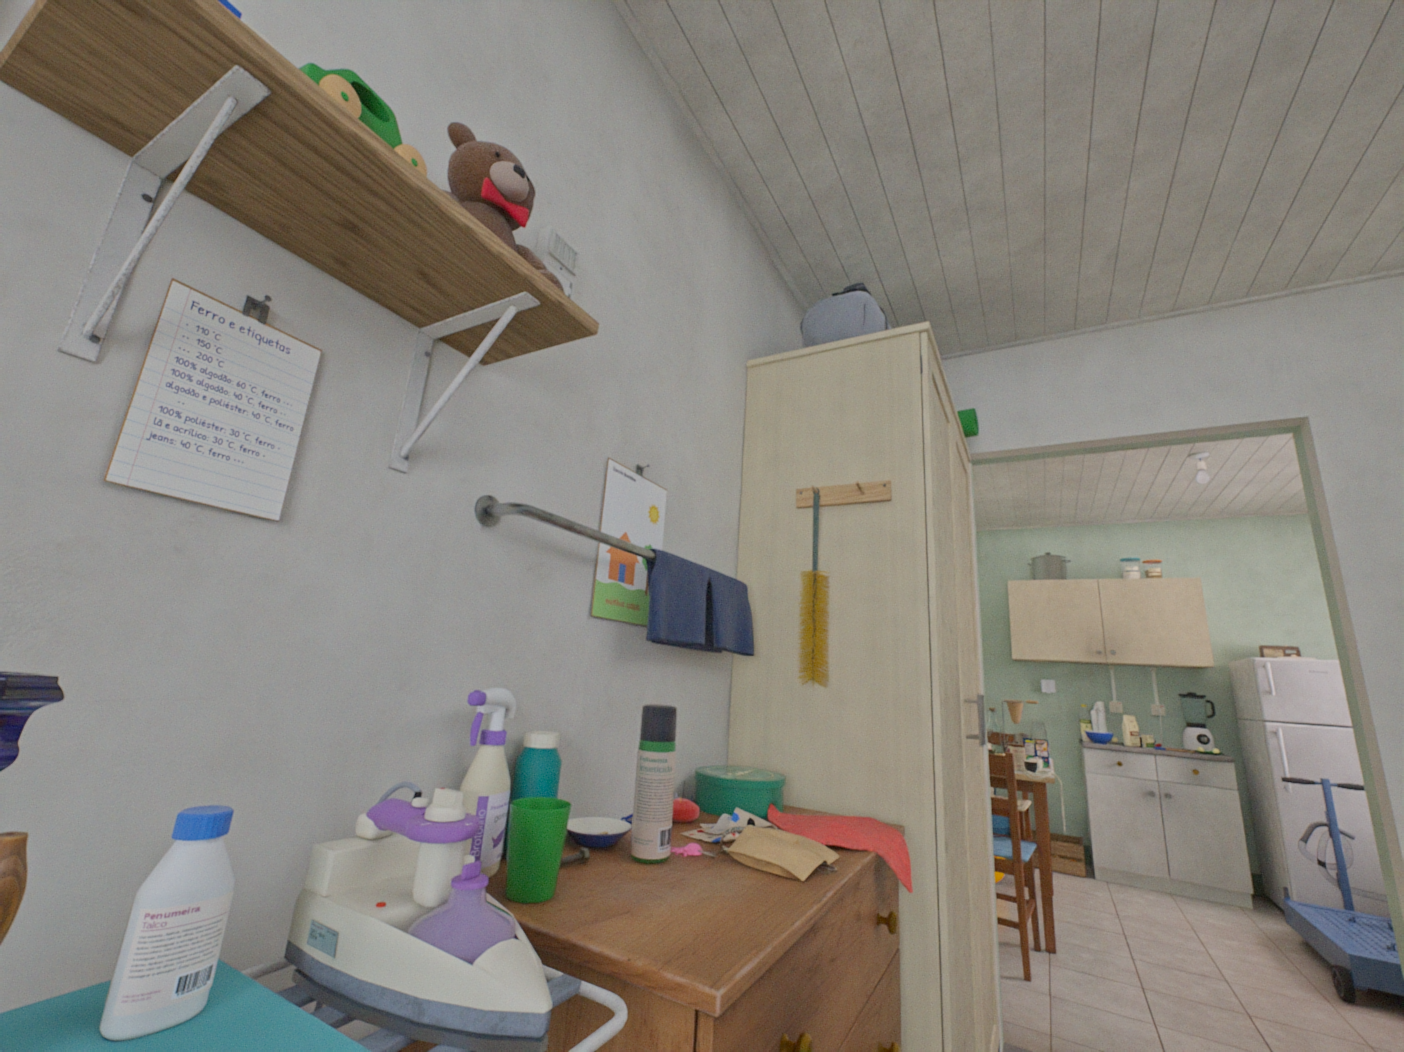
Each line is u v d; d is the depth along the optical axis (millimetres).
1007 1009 2201
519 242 975
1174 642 4068
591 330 775
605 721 1081
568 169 1098
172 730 545
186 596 561
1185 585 4118
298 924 513
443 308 748
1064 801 4386
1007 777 2616
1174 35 1268
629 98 1297
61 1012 416
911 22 1277
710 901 728
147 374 542
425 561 784
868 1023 934
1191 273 1955
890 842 1068
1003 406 2374
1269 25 1237
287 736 627
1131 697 4351
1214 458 3374
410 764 746
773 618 1511
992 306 2190
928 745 1267
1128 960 2697
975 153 1576
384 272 685
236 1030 409
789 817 1187
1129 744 3992
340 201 582
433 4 857
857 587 1427
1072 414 2244
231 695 587
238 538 601
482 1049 426
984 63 1350
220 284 603
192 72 460
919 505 1405
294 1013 433
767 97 1464
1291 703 3458
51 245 498
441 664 794
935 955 1166
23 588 471
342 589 688
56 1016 411
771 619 1513
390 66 789
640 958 571
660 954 582
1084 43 1295
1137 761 3910
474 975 441
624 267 1235
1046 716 4572
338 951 478
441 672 793
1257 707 3586
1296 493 3818
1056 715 4543
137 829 520
